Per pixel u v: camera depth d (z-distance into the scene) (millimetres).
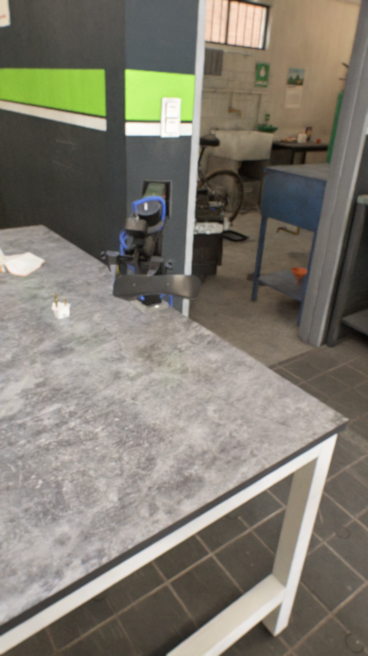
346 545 1480
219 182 5486
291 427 871
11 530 639
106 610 1256
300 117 6187
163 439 822
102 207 1699
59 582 576
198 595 1307
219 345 1137
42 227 1973
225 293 3280
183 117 1539
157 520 667
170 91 1473
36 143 2096
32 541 626
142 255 1067
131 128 1447
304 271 2998
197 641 988
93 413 876
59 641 1180
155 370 1021
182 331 1193
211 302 3127
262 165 5543
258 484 801
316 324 2601
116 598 1286
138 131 1464
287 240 4569
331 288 2483
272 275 3160
